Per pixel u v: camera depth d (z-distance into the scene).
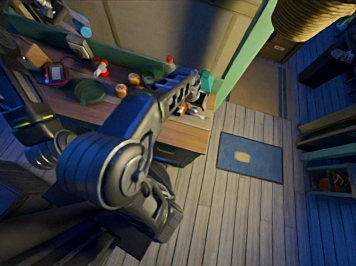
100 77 0.885
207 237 1.431
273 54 2.342
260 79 2.256
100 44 0.812
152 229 0.299
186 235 1.410
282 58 2.366
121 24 0.945
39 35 0.866
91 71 0.889
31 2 0.546
